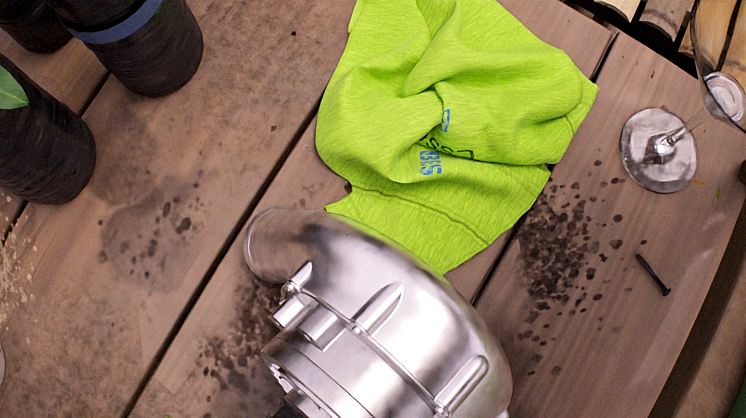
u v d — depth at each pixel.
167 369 0.480
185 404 0.474
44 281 0.498
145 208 0.510
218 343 0.483
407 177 0.478
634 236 0.493
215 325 0.487
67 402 0.474
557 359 0.474
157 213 0.509
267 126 0.522
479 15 0.536
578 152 0.510
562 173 0.506
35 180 0.446
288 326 0.375
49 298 0.495
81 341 0.486
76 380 0.479
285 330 0.372
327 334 0.340
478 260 0.493
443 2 0.515
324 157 0.502
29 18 0.483
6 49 0.552
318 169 0.513
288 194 0.509
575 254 0.491
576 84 0.491
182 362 0.481
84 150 0.490
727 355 0.154
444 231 0.496
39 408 0.474
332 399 0.324
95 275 0.499
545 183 0.502
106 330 0.488
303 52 0.536
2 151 0.389
